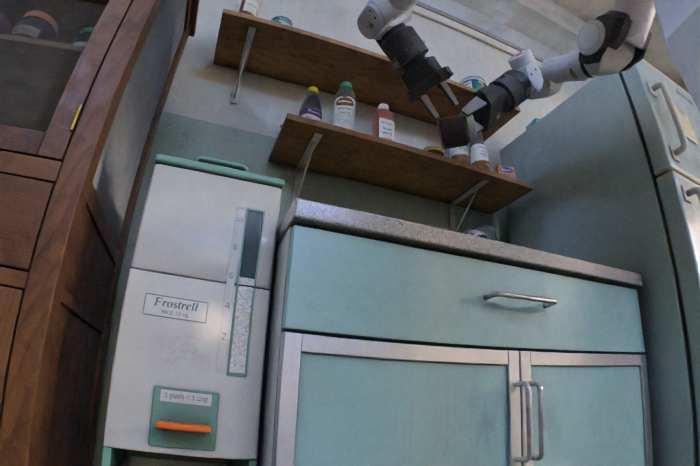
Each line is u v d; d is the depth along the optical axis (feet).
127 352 1.709
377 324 1.943
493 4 8.606
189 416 1.715
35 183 1.570
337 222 1.980
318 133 3.404
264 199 2.213
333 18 4.818
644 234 2.938
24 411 1.291
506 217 4.805
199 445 1.688
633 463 2.327
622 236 3.136
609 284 2.715
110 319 2.712
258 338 1.967
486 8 8.733
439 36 5.494
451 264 2.218
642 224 2.968
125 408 1.628
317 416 1.716
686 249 2.576
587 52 2.500
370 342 1.902
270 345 1.988
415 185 4.167
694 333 2.407
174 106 3.650
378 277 2.025
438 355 2.013
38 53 1.904
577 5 9.232
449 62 5.369
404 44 2.903
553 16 8.936
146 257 1.877
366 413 1.801
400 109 4.585
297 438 1.652
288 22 3.786
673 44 1.108
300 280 1.869
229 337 1.915
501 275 2.332
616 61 2.518
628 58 2.505
